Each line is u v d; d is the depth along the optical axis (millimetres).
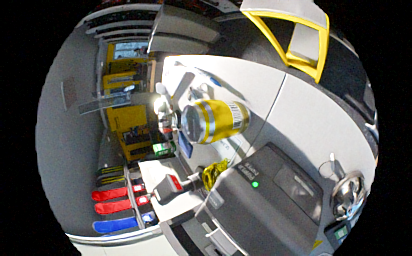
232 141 234
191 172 462
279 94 132
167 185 249
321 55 138
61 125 484
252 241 65
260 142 179
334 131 69
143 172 386
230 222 88
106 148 2730
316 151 98
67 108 613
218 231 107
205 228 157
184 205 355
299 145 121
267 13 126
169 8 436
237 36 830
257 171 96
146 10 490
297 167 114
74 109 916
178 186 256
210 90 256
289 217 54
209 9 777
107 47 1807
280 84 126
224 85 217
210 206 115
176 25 589
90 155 1596
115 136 4485
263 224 56
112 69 2699
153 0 388
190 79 318
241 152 220
